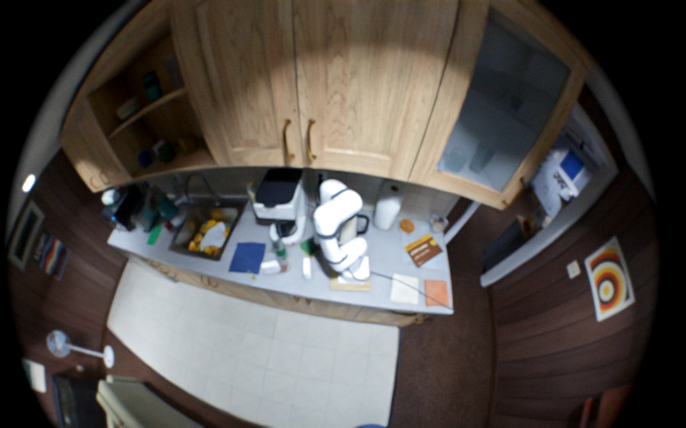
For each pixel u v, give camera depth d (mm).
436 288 929
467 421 1130
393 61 261
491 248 1932
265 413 1255
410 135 434
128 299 1626
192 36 152
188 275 1340
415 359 1532
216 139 503
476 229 2327
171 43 216
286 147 490
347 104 390
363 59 272
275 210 803
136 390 839
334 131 473
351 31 208
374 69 291
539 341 887
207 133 477
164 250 1010
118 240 1050
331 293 918
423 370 1474
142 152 634
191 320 1626
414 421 1220
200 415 1132
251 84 340
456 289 1877
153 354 1356
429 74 265
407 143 459
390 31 191
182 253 999
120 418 394
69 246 703
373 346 1606
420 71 266
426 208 1066
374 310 1163
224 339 1572
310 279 951
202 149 690
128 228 1047
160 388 1173
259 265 979
